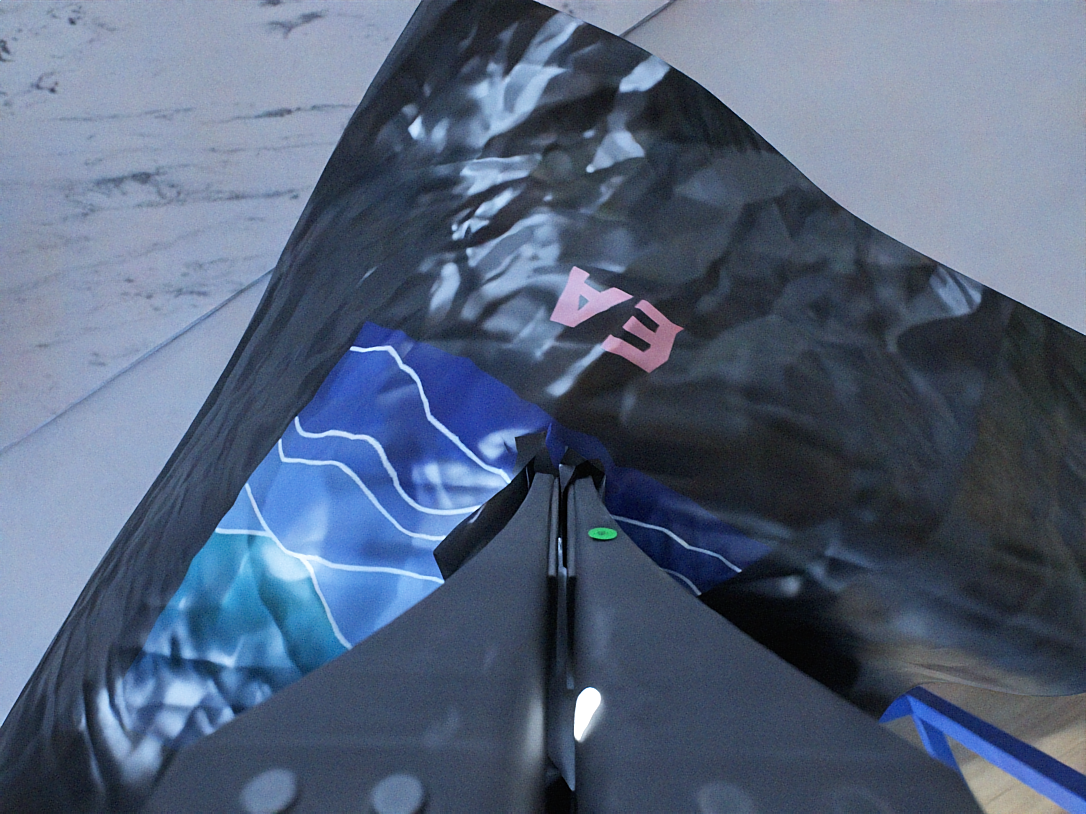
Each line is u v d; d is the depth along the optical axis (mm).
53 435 228
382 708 66
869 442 146
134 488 222
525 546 102
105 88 241
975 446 160
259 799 55
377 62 231
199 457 189
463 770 59
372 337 167
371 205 205
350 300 183
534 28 218
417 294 168
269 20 238
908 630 151
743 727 63
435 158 203
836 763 59
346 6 235
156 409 225
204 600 158
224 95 236
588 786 60
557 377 141
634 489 138
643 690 69
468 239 171
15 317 232
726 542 145
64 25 247
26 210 238
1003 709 994
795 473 140
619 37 214
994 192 206
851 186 211
